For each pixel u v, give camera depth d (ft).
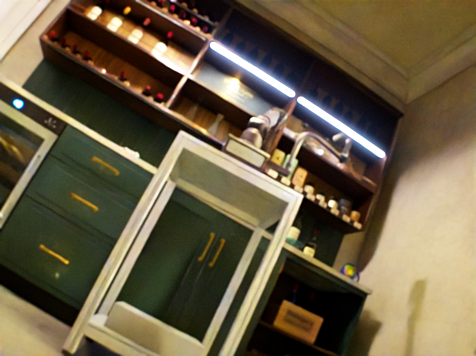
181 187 6.625
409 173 9.642
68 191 6.205
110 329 4.472
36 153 6.180
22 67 8.331
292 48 9.803
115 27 8.656
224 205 6.645
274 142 8.815
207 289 6.577
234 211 6.649
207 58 9.637
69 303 5.802
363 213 9.356
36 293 5.870
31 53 8.472
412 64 11.001
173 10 8.808
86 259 6.045
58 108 8.353
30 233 5.850
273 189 5.100
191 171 6.096
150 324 4.589
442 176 8.252
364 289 7.455
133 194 6.537
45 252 5.860
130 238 4.547
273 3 10.900
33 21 8.639
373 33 10.728
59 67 8.571
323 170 9.531
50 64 8.515
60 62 8.318
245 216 6.662
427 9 9.107
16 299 5.411
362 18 10.444
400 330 6.965
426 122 10.028
